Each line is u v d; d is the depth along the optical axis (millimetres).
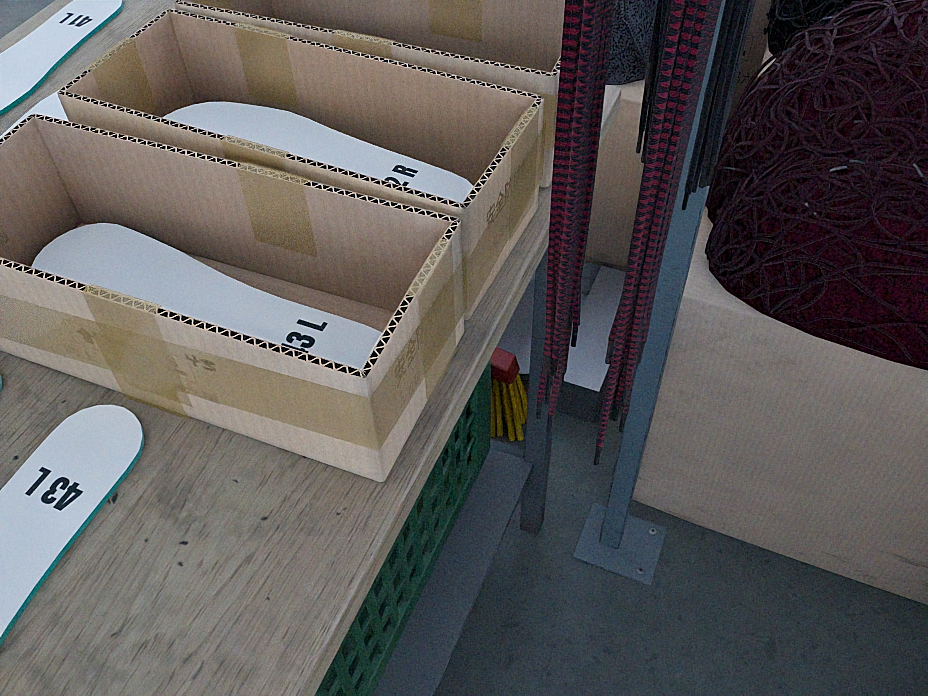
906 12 871
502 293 605
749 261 956
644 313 437
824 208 873
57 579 471
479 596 1253
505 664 1188
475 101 607
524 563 1286
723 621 1221
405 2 746
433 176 616
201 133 567
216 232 598
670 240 828
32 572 468
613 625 1221
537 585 1262
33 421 541
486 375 1030
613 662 1186
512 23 722
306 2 785
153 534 488
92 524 493
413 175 616
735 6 479
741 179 984
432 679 986
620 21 1288
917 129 840
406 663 998
